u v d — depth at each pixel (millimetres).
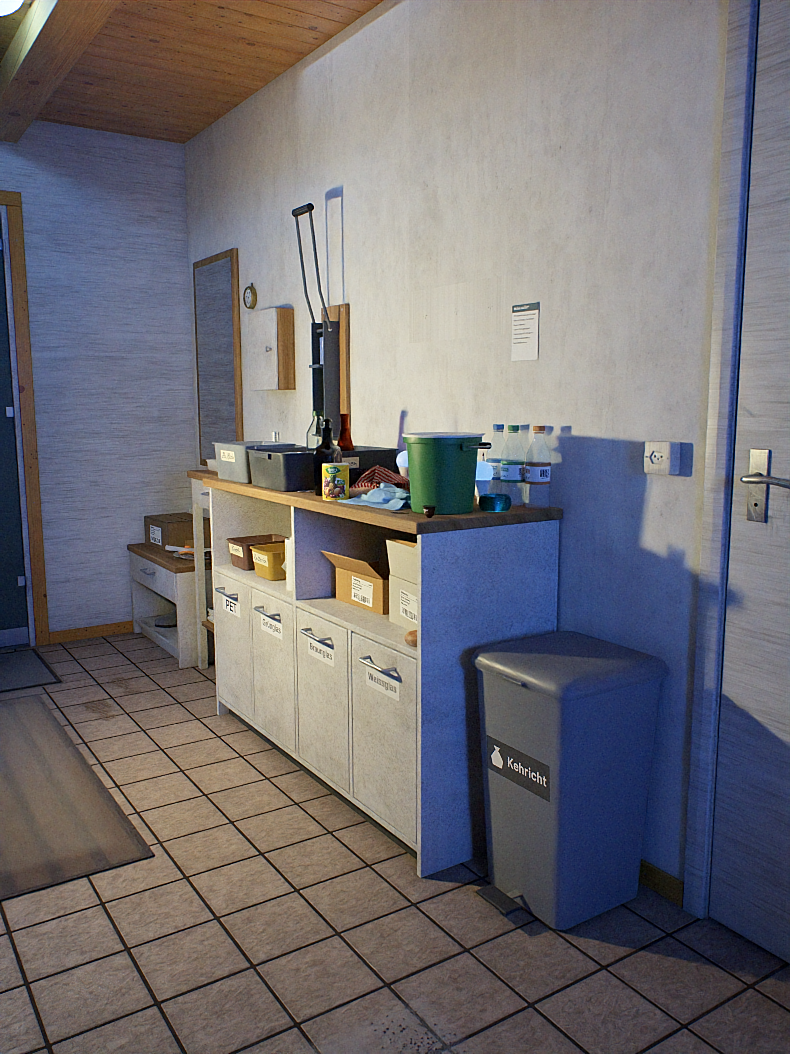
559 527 2277
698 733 1938
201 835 2365
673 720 2012
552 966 1816
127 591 4404
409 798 2165
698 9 1801
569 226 2157
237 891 2096
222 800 2571
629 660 1947
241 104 3692
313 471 2681
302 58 3210
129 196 4172
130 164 4157
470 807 2214
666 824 2056
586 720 1851
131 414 4305
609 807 1943
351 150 2984
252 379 3619
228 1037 1617
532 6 2201
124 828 2395
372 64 2831
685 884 2005
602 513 2145
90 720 3218
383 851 2279
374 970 1807
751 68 1712
